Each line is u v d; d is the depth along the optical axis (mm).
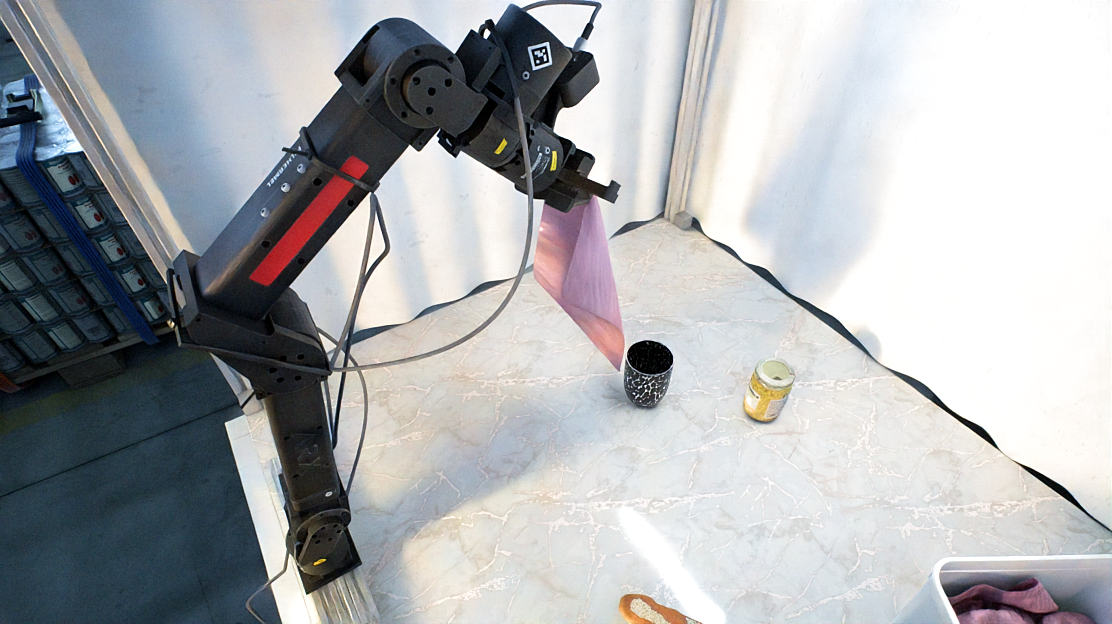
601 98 1023
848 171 929
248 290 442
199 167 737
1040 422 812
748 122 1057
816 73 916
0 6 533
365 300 1021
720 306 1104
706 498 825
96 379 1879
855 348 1027
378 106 412
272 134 773
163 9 627
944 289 864
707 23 1005
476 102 434
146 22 625
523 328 1065
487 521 802
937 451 878
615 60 988
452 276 1080
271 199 426
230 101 717
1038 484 839
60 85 594
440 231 1006
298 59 735
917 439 893
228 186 767
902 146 850
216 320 425
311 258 455
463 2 807
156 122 687
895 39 792
